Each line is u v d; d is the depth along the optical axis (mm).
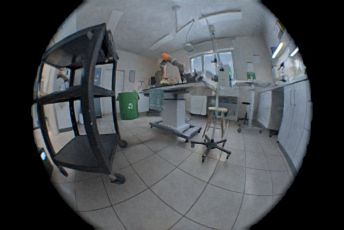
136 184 391
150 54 3404
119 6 498
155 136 1199
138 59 3311
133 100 2073
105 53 405
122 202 217
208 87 739
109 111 2786
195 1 612
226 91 1790
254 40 1010
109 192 250
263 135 822
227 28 1241
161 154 780
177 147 914
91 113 260
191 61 2872
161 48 2935
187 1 648
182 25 1554
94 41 181
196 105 2397
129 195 287
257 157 464
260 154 480
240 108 1907
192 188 379
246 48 1340
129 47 2495
